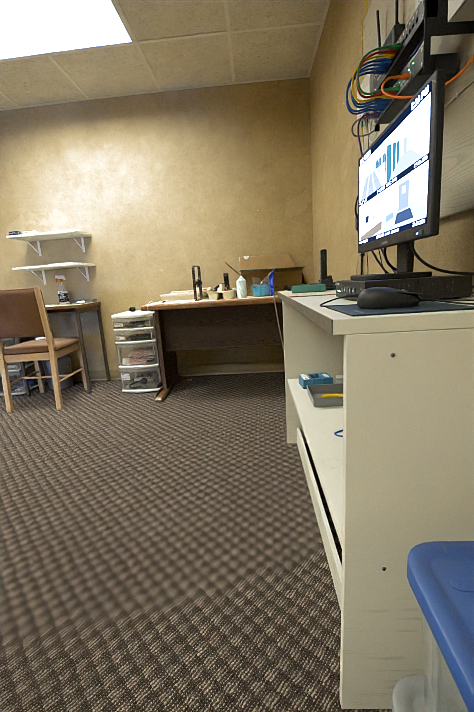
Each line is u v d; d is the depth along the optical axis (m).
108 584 1.021
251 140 2.845
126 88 2.718
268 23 2.108
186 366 3.294
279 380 2.972
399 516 0.579
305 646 0.810
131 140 2.890
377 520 0.583
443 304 0.592
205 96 2.790
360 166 0.953
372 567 0.604
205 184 2.938
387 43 1.097
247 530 1.212
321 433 1.123
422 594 0.396
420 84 0.828
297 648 0.807
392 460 0.557
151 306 2.403
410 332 0.511
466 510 0.570
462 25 0.730
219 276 3.100
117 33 2.100
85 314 3.237
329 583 0.977
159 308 2.403
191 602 0.946
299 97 2.758
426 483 0.563
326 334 1.697
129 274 3.136
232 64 2.499
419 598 0.404
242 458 1.710
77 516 1.343
